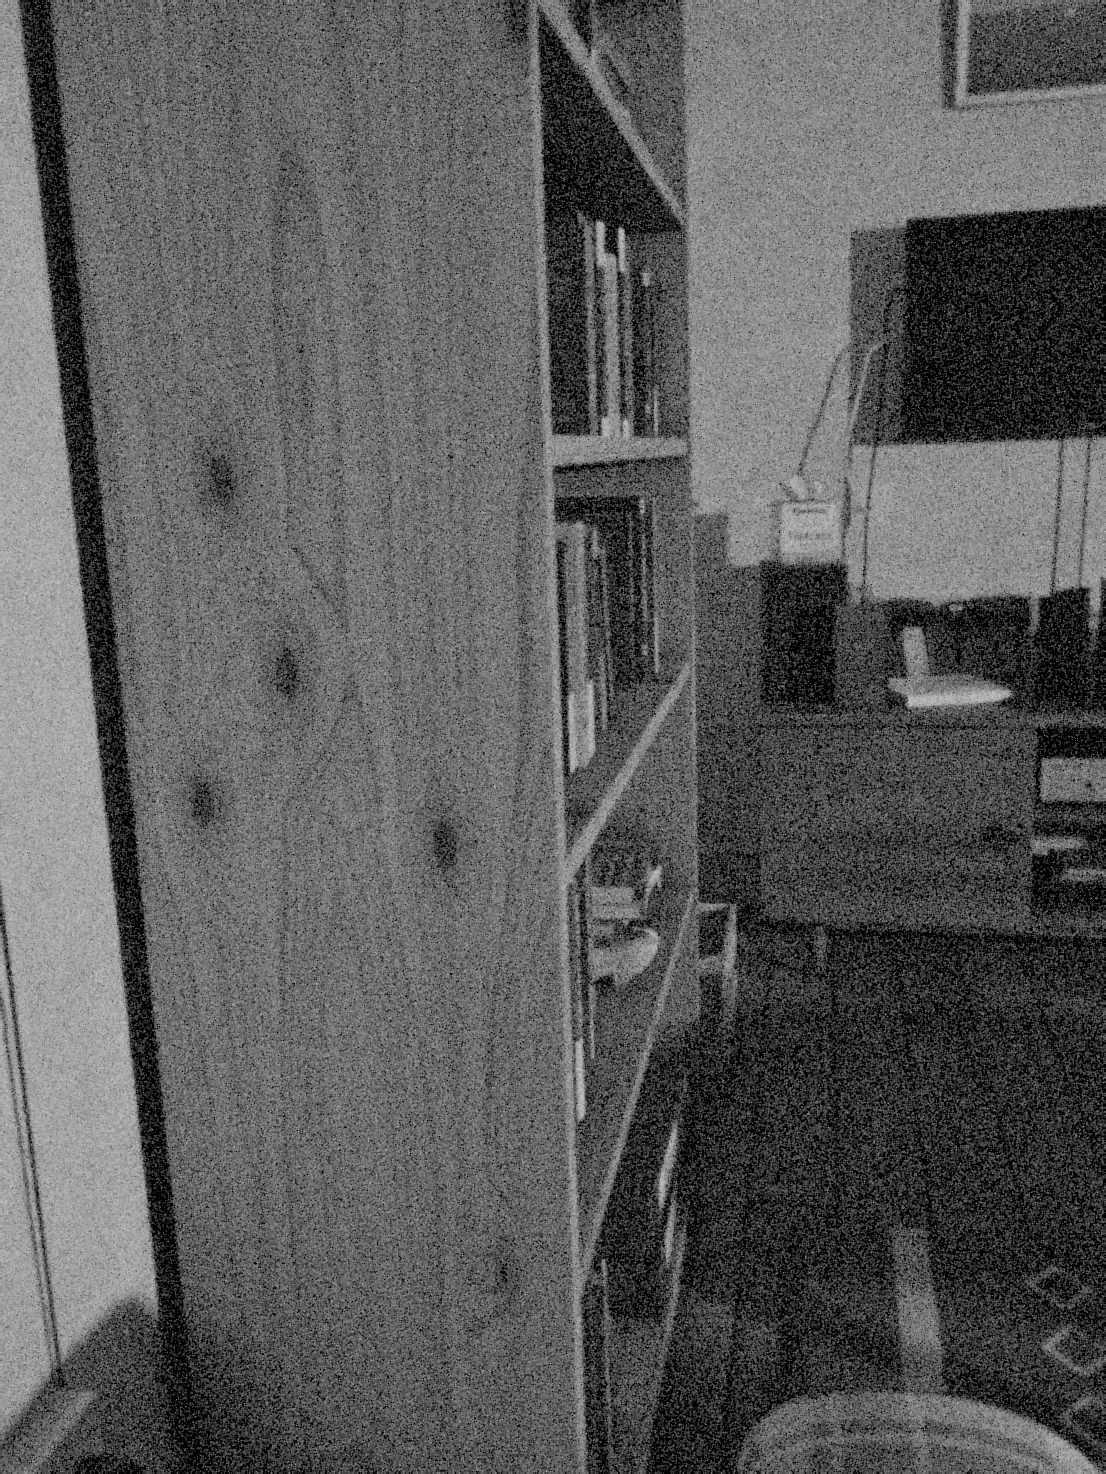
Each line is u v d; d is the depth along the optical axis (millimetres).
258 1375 991
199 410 843
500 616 832
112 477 865
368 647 854
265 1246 965
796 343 2889
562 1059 887
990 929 2642
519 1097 899
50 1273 865
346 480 834
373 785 873
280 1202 955
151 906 926
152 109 810
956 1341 1617
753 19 2773
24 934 834
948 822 2561
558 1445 950
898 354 2852
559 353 1167
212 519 857
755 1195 1956
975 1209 1899
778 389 2916
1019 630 2875
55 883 868
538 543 817
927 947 2885
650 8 1591
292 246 810
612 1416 1357
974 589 2921
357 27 775
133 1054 968
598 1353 1252
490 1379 950
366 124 786
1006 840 2519
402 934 891
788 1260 1797
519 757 849
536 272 784
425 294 800
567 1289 922
